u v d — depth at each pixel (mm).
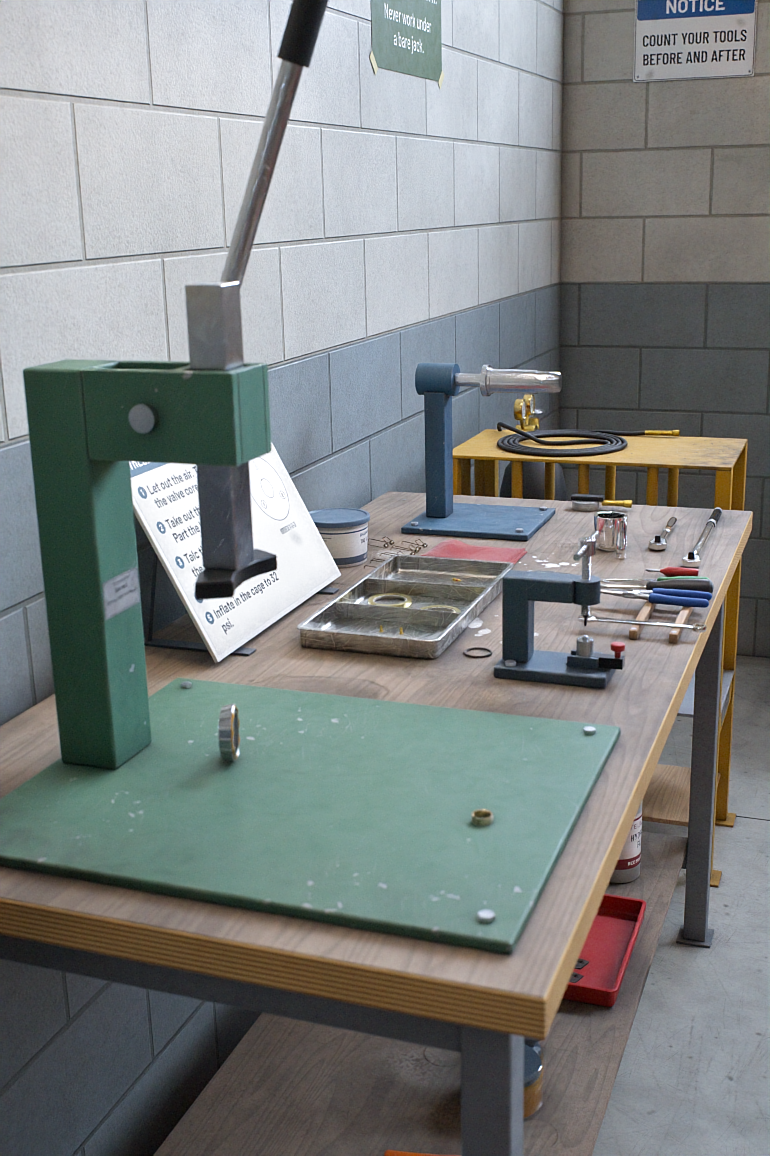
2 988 1671
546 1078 1977
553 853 1212
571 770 1386
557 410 4374
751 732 3783
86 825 1289
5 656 1626
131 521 1404
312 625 1859
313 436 2475
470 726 1508
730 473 2705
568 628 1879
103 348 1781
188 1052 2177
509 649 1697
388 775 1385
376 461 2802
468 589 2002
